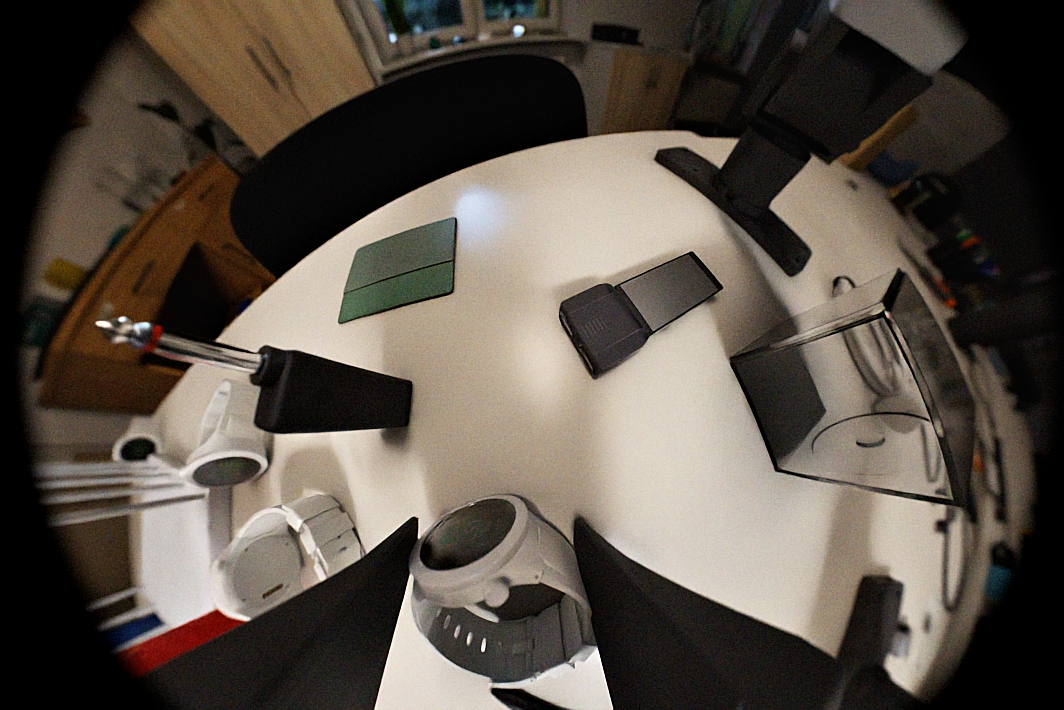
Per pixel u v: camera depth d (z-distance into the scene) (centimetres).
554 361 10.2
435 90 12.7
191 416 8.6
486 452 8.8
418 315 11.3
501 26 73.1
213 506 5.4
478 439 9.0
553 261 12.2
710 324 10.6
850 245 15.3
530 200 14.4
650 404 9.3
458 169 19.8
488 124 17.0
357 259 12.8
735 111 165.9
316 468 8.2
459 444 8.9
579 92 15.9
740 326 10.6
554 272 11.9
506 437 9.0
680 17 70.4
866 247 15.7
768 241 12.2
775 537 6.3
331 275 13.0
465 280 11.9
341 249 13.9
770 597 5.1
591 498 8.0
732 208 13.5
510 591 6.5
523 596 6.5
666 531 7.3
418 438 9.0
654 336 10.5
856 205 21.2
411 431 9.1
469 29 69.3
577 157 17.0
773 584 5.4
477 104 15.0
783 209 15.6
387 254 12.7
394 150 15.4
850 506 5.9
